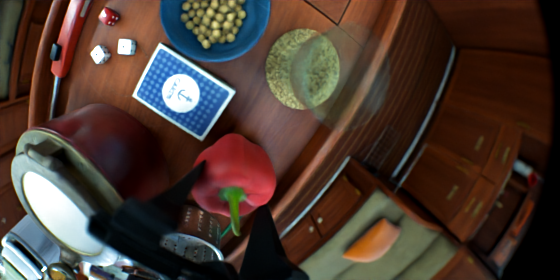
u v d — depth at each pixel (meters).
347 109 0.179
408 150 1.098
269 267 0.114
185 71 0.173
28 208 0.105
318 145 0.195
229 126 0.208
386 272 0.640
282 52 0.186
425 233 0.581
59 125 0.119
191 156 0.215
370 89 0.968
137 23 0.177
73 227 0.112
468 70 0.737
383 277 0.638
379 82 0.959
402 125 1.040
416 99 0.998
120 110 0.195
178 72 0.173
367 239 0.645
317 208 1.072
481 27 0.520
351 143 1.047
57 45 0.151
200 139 0.190
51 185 0.100
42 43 0.146
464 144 0.651
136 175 0.149
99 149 0.128
